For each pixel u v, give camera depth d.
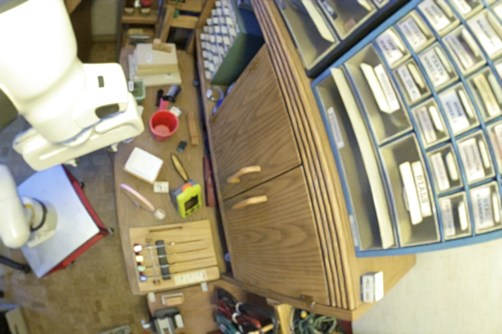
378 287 0.282
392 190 0.263
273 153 0.452
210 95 0.775
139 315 1.118
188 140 0.916
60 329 0.823
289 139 0.406
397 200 0.264
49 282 0.907
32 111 0.144
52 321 0.816
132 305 1.123
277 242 0.456
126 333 0.964
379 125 0.296
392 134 0.312
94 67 0.214
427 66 0.193
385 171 0.267
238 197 0.602
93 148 0.296
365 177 0.359
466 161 0.166
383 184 0.383
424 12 0.173
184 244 0.766
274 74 0.428
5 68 0.087
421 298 0.395
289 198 0.416
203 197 0.874
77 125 0.203
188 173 0.875
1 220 0.337
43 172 0.715
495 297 0.215
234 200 0.625
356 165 0.356
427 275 0.393
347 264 0.299
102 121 0.253
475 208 0.155
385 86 0.252
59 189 0.737
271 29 0.419
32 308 0.772
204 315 0.740
